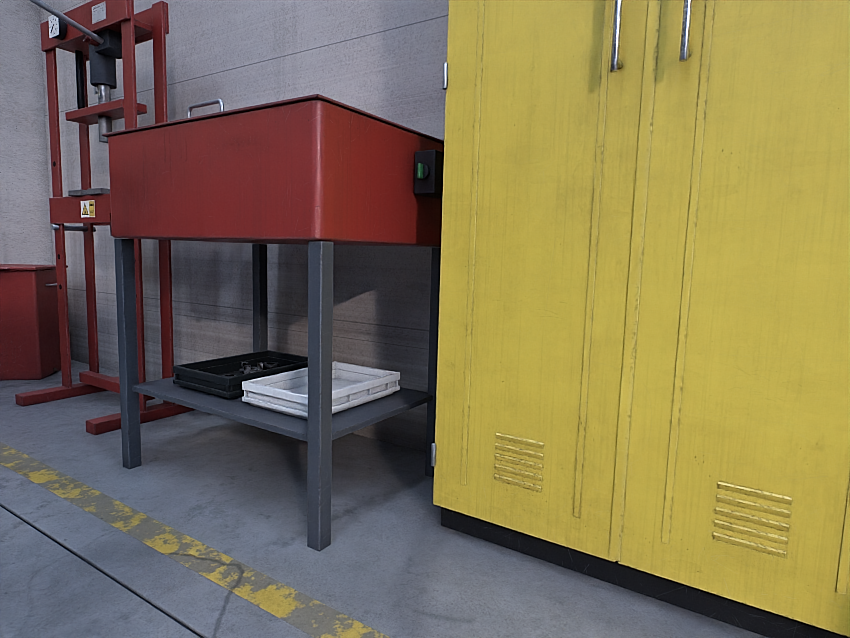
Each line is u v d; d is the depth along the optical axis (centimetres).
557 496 104.3
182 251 230.4
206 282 223.1
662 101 88.8
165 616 91.0
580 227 97.7
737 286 85.1
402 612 93.7
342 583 101.4
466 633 88.9
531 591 100.6
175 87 223.8
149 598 95.5
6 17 269.3
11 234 278.8
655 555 95.3
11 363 243.9
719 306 86.7
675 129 88.1
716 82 84.4
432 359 147.5
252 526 121.4
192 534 117.3
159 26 184.6
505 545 115.2
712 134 85.3
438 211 139.0
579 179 97.1
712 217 86.2
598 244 96.2
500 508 111.3
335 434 115.6
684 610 96.3
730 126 83.9
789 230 80.9
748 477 86.4
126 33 176.9
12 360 243.8
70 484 140.0
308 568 105.9
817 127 78.1
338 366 159.2
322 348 107.3
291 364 154.6
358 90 172.6
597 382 98.3
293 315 196.9
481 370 111.1
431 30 156.5
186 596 96.4
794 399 82.2
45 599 94.5
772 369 83.5
